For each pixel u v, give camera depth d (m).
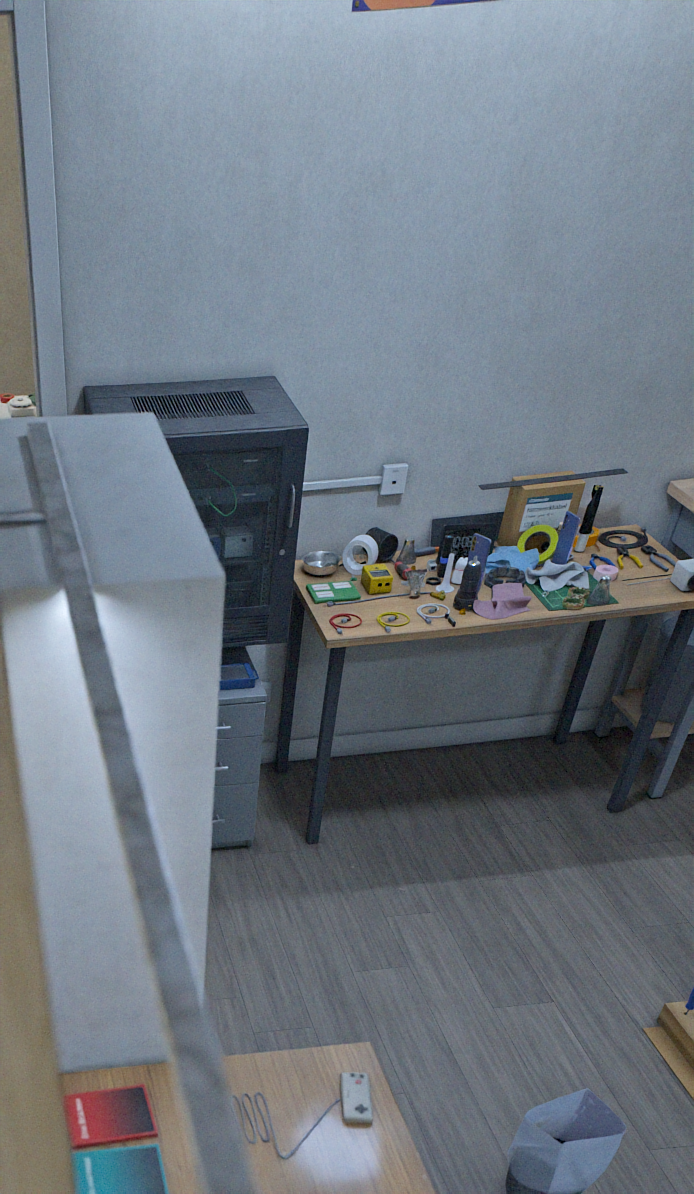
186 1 3.141
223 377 3.677
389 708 4.545
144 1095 2.231
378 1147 2.151
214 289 3.527
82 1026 2.277
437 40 3.268
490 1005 3.548
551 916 3.869
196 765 1.892
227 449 3.369
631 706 4.512
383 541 3.969
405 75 3.299
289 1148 2.149
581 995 3.578
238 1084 2.272
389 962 3.703
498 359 3.775
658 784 4.327
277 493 3.753
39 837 1.946
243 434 3.350
